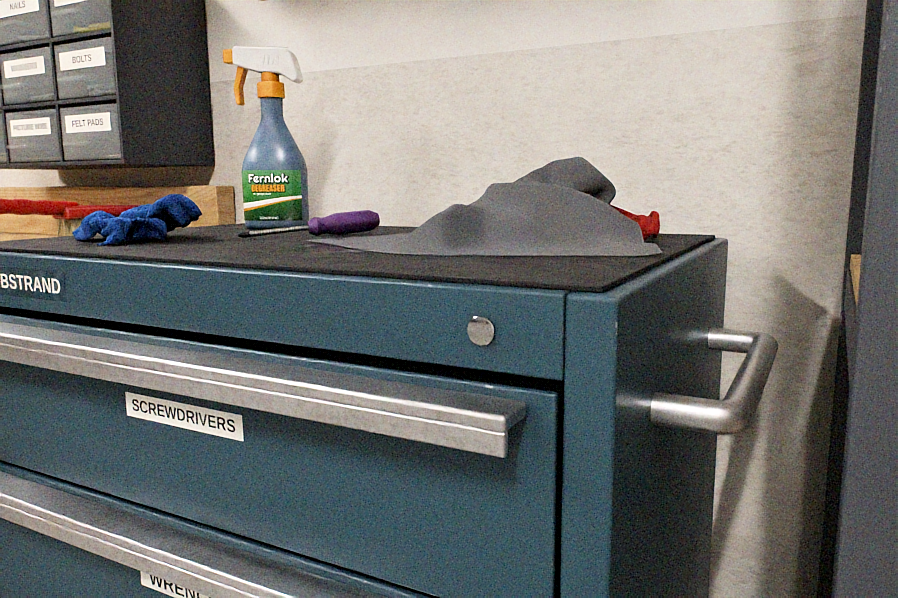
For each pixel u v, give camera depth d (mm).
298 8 1005
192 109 1077
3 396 667
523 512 415
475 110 897
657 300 456
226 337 981
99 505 612
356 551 482
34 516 613
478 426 384
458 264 492
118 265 562
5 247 656
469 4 879
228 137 1105
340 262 510
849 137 706
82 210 998
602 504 392
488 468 422
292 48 1020
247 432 516
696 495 675
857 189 663
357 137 989
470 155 909
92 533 574
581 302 381
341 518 484
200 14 1078
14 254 631
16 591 708
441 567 449
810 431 763
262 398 459
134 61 984
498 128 885
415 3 915
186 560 523
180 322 536
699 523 708
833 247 727
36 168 1205
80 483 627
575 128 838
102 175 1263
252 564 515
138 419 575
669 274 485
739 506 811
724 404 447
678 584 617
